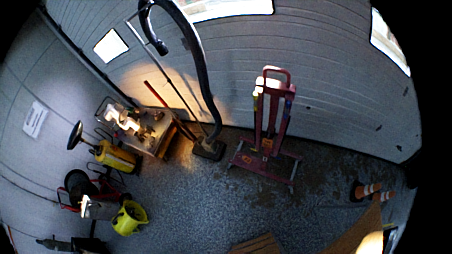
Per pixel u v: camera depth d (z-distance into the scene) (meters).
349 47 0.303
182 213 1.529
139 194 1.856
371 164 0.799
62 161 1.376
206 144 1.552
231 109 1.454
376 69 0.225
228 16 0.539
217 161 1.634
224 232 1.279
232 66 0.918
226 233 1.267
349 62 0.383
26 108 0.617
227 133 1.789
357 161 0.947
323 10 0.234
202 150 1.736
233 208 1.369
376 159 0.761
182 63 1.042
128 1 0.475
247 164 1.385
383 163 0.652
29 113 0.683
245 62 0.839
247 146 1.619
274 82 0.390
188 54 0.933
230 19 0.563
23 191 0.546
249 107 1.306
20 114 0.518
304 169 1.252
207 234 1.324
